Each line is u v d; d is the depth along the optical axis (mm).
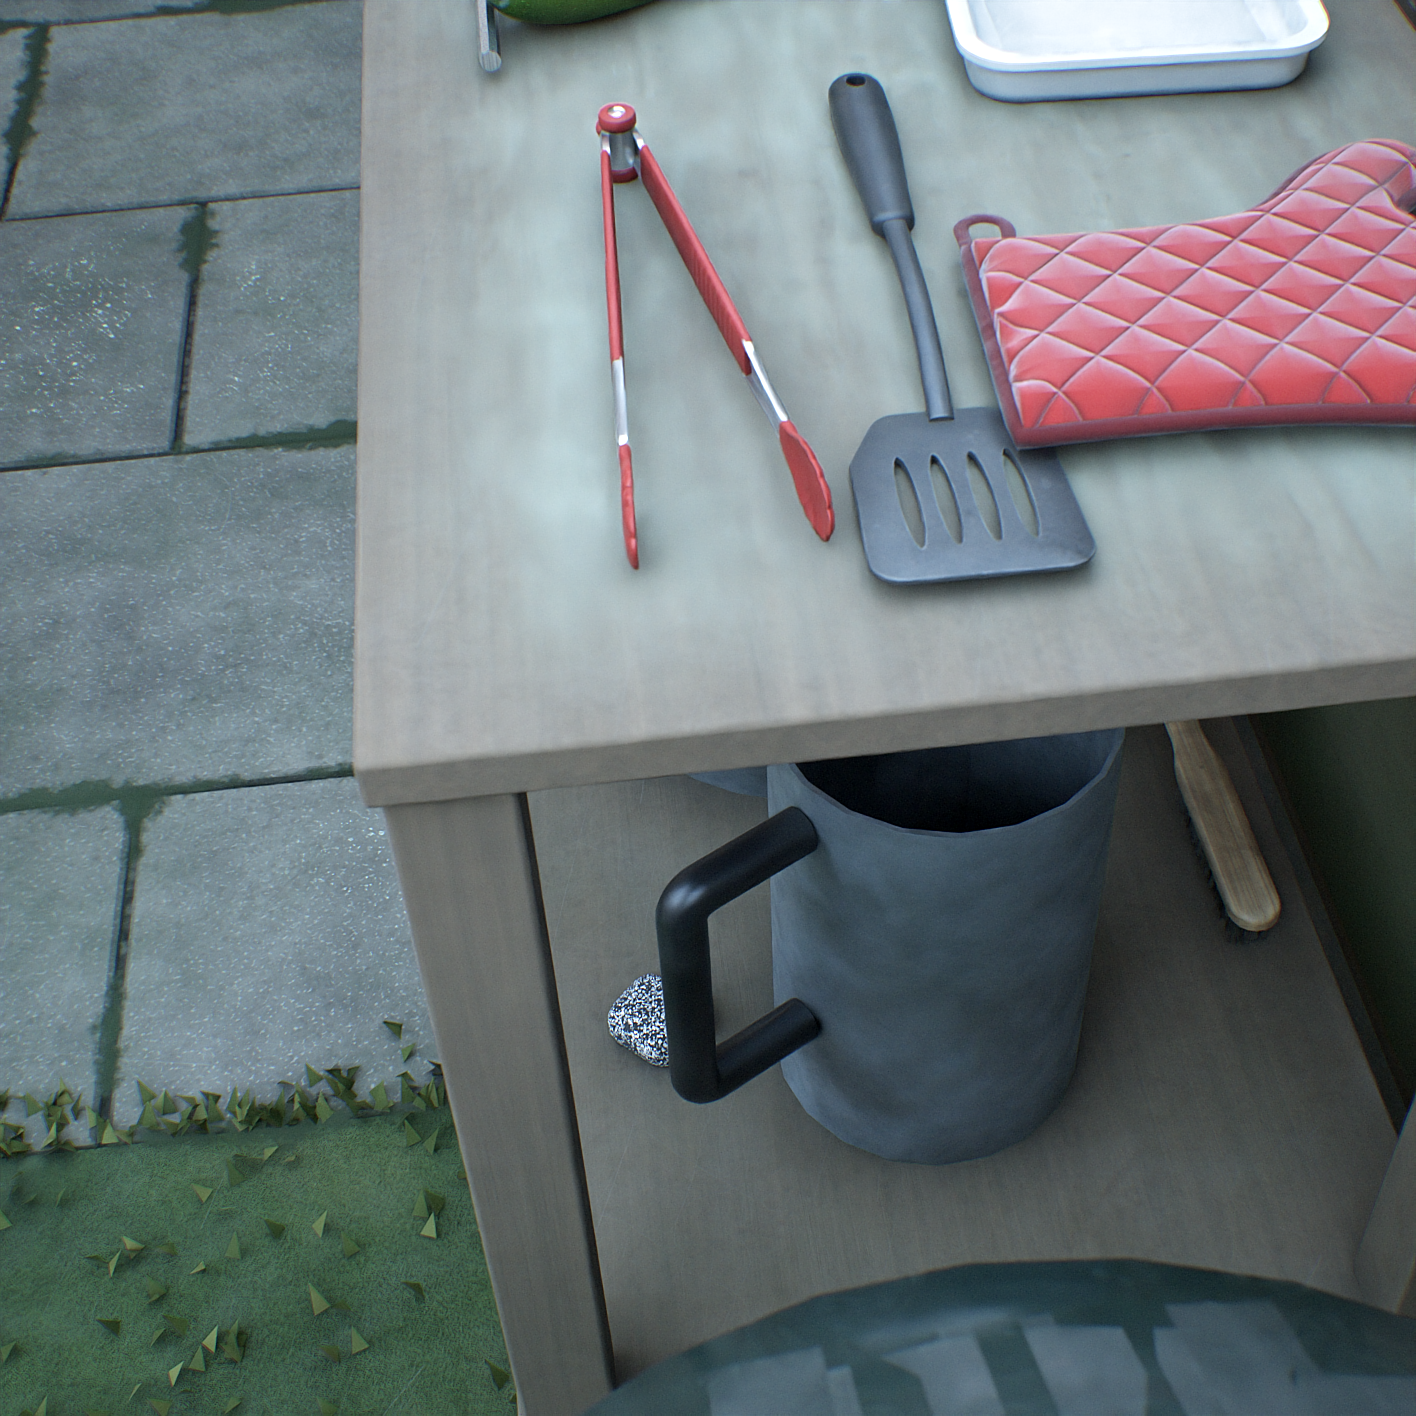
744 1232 1098
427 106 936
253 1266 1413
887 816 1165
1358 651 675
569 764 667
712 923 1242
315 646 1828
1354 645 677
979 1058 1055
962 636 687
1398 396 732
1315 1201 1098
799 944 1047
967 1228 1095
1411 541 711
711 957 1224
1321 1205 1096
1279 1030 1173
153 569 1907
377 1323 1380
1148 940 1221
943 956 990
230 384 2098
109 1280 1410
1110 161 883
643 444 763
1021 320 761
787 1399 492
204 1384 1355
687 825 1296
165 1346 1375
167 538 1937
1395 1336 513
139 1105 1504
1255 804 1290
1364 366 734
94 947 1605
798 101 927
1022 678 672
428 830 689
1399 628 682
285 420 2054
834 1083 1102
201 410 2070
